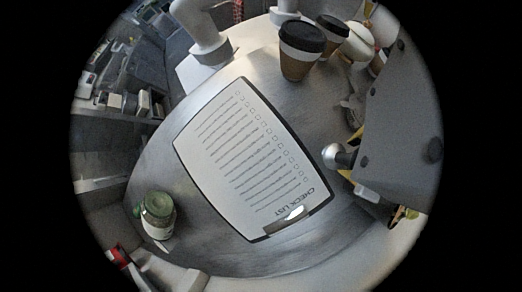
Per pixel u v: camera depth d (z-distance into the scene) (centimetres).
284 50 10.2
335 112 16.8
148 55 75.9
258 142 18.1
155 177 22.1
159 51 110.2
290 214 17.2
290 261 11.7
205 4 8.0
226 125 18.7
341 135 16.7
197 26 13.4
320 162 17.3
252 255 17.2
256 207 18.2
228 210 18.9
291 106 17.8
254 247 18.8
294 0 12.0
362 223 9.4
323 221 17.0
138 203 21.1
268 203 17.9
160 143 21.5
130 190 26.5
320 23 7.6
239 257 17.5
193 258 18.6
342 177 16.6
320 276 5.5
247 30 29.2
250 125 18.2
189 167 19.8
